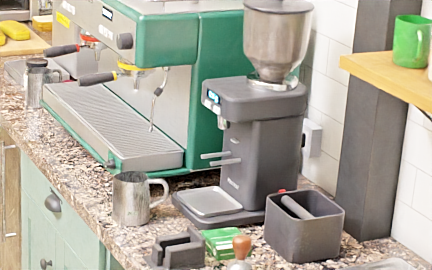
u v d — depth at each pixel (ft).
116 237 7.539
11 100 10.342
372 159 7.509
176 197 8.064
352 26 8.028
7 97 10.424
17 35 12.193
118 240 7.494
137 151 8.192
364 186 7.605
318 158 8.688
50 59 11.492
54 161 8.866
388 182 7.667
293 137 7.816
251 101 7.498
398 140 7.568
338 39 8.224
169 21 7.788
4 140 10.393
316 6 8.460
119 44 7.802
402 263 7.411
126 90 9.324
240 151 7.863
